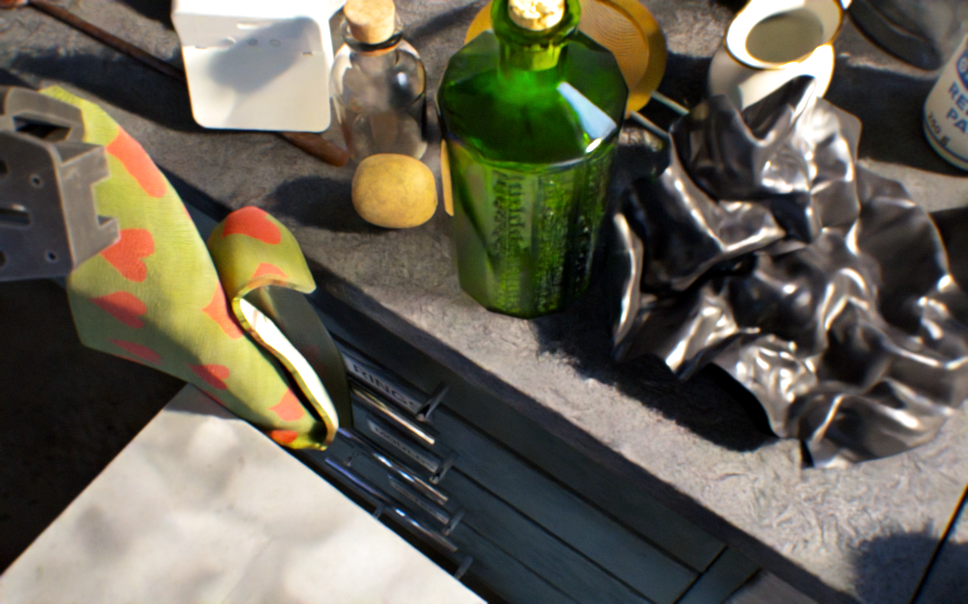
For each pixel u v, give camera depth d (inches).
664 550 26.13
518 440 25.85
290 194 22.23
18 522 53.46
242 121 22.62
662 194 18.16
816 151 19.63
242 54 21.53
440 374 25.52
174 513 21.60
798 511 18.23
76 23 24.74
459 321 20.45
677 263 19.27
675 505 19.25
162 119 23.42
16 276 11.59
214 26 20.70
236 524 21.42
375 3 19.05
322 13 20.75
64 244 11.20
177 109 23.56
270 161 22.71
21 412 56.66
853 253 19.87
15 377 57.78
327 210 21.98
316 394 22.33
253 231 20.48
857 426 18.27
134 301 18.77
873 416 18.06
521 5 14.35
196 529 21.40
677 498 18.87
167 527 21.45
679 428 19.11
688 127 18.68
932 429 18.32
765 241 18.89
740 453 18.82
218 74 21.83
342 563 20.91
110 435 55.76
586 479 24.85
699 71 23.59
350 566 20.88
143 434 22.55
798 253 19.45
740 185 18.51
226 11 20.34
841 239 20.26
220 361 20.15
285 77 21.91
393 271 21.12
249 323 19.90
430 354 21.36
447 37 24.44
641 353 18.77
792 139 19.52
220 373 20.53
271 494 21.73
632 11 22.61
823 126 19.64
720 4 24.64
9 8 25.24
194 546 21.22
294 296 23.68
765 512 18.24
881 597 17.43
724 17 24.42
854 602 17.49
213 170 22.63
